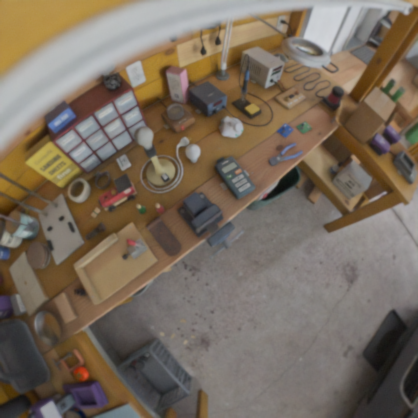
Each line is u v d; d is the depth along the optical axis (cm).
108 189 80.7
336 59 171.9
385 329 127.5
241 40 94.1
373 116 73.4
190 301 146.8
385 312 133.9
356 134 88.5
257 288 149.6
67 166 73.8
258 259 157.5
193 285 151.2
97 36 7.0
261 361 128.3
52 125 56.1
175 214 76.8
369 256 154.2
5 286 64.1
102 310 63.9
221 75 102.6
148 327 139.0
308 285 148.7
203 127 90.8
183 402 115.5
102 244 68.8
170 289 150.0
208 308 144.8
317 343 130.7
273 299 146.1
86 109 62.3
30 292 62.7
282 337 134.7
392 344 120.6
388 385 74.2
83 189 80.9
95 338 122.5
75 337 59.3
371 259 153.0
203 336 137.0
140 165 84.3
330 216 168.7
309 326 136.6
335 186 136.8
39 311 61.8
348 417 97.7
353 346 126.1
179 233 74.3
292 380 120.1
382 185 93.0
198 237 73.8
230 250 160.4
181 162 84.4
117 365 118.8
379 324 130.5
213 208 66.5
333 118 90.1
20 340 48.5
